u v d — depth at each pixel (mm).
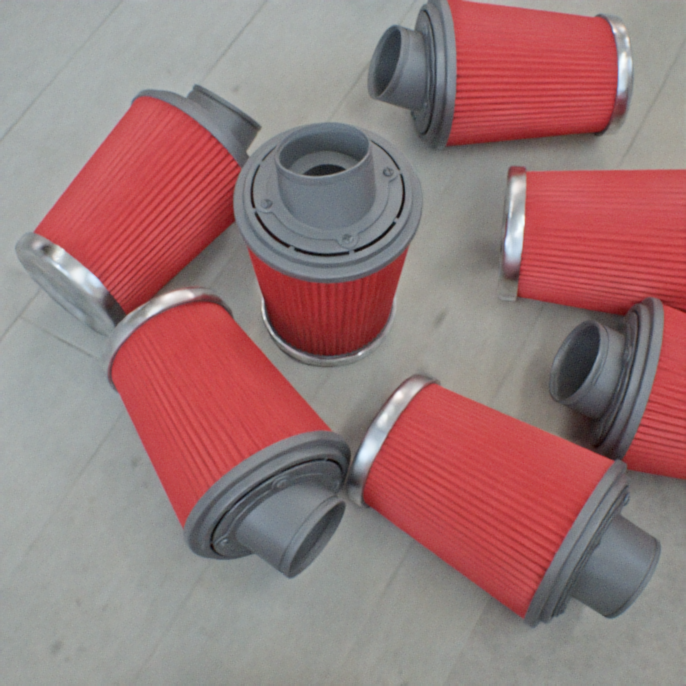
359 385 658
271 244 563
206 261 691
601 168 727
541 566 537
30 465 632
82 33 768
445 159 727
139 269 624
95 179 626
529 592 544
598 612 565
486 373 663
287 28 772
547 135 709
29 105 741
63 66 755
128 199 620
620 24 686
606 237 619
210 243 669
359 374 661
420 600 604
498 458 557
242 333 607
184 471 561
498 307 681
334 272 561
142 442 595
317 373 661
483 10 677
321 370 661
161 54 761
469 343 671
